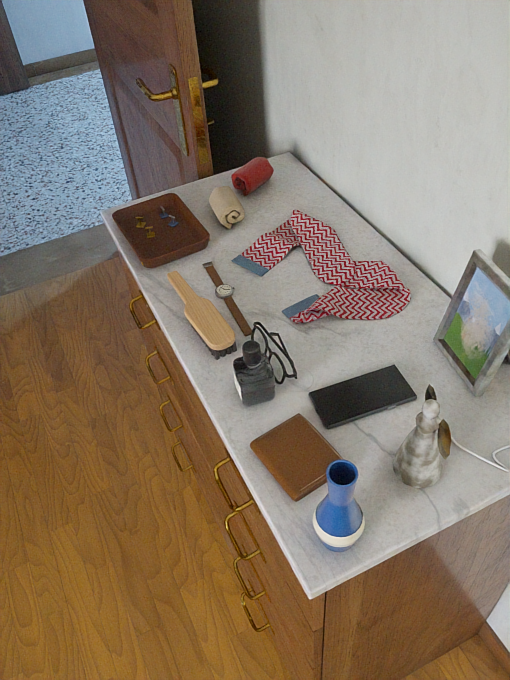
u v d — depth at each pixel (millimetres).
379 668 1239
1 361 2232
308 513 808
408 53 958
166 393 1595
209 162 1423
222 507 1367
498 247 930
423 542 839
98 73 4007
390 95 1039
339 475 705
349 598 855
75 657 1505
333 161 1306
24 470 1896
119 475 1859
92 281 2516
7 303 2456
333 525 722
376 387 936
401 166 1085
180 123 1386
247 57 1516
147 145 1833
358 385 941
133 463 1886
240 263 1175
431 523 787
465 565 1015
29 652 1521
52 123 3547
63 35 3975
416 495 816
